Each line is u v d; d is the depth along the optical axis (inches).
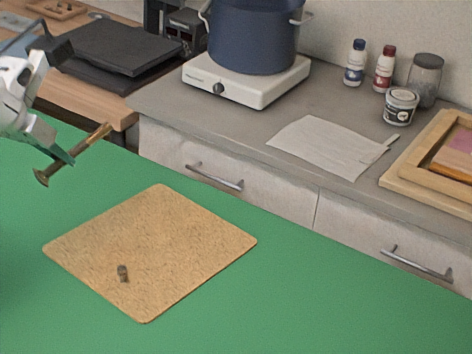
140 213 59.66
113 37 82.80
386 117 72.54
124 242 56.39
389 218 63.39
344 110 74.03
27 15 95.49
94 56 78.39
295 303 52.58
